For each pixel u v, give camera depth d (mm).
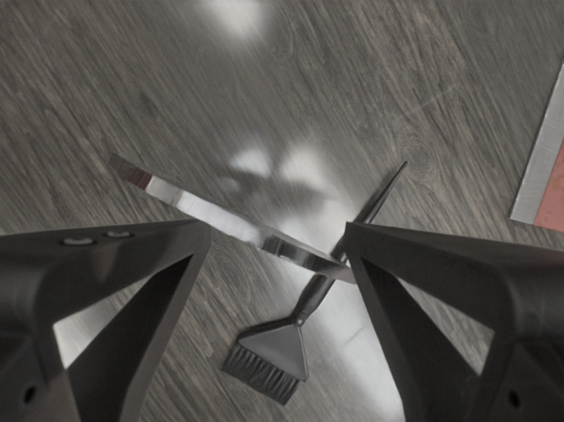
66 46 261
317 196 280
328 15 264
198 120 270
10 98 264
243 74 267
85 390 71
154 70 265
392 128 275
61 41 260
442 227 286
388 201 282
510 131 279
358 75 270
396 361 83
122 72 264
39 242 57
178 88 267
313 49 266
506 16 268
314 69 268
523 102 276
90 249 55
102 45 262
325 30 265
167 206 278
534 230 289
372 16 265
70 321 287
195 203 89
